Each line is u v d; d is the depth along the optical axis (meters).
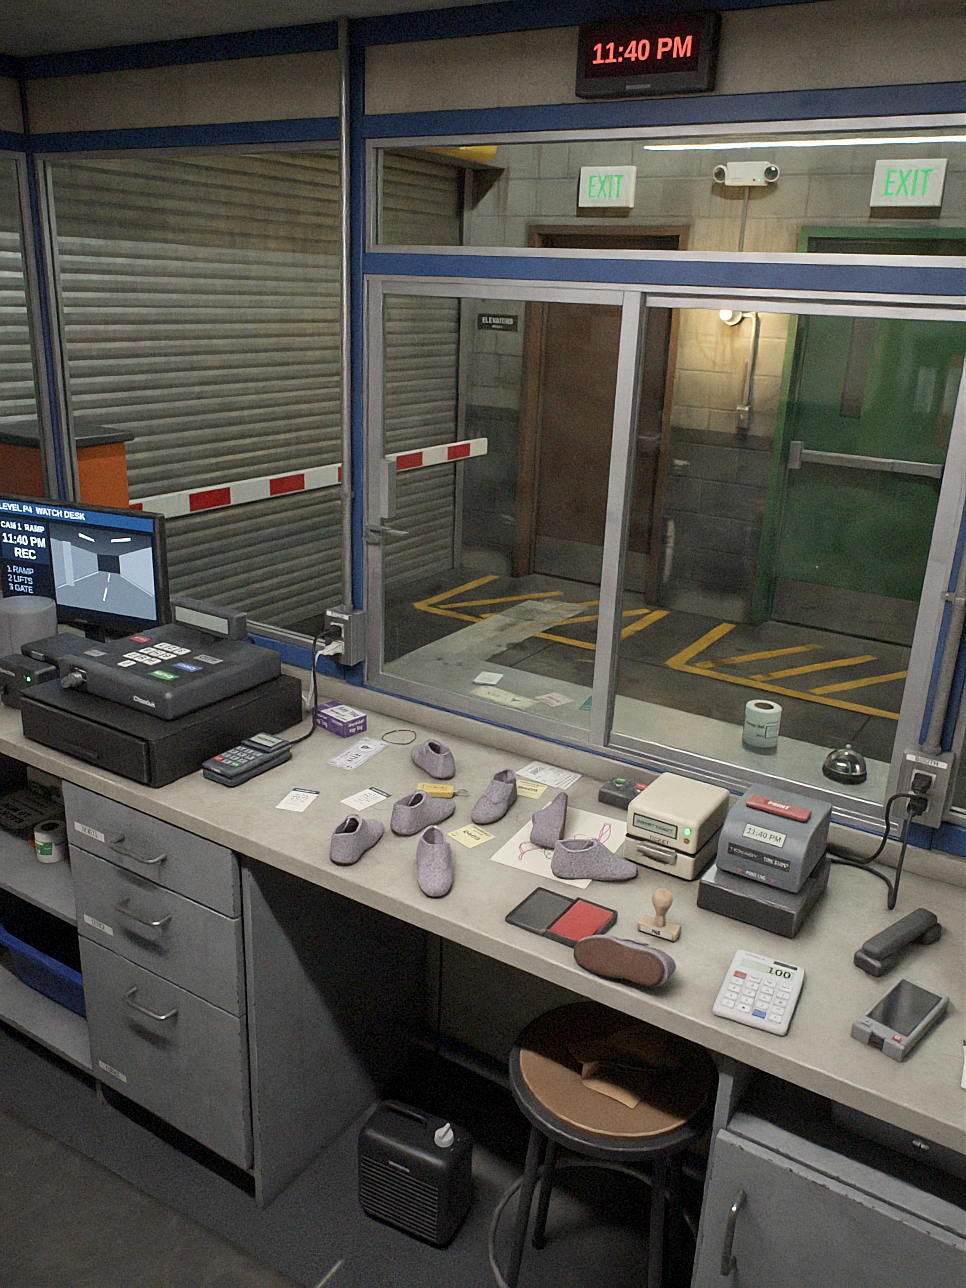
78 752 2.066
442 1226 2.067
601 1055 1.729
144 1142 2.329
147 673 2.110
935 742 1.720
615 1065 1.697
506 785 1.956
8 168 3.988
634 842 1.790
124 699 2.093
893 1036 1.374
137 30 2.155
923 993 1.464
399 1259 2.075
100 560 2.549
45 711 2.108
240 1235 2.113
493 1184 2.258
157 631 2.361
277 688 2.232
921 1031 1.398
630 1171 2.047
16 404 4.195
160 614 2.536
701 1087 1.709
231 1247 2.075
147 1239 2.085
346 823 1.804
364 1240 2.113
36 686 2.189
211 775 2.031
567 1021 1.850
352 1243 2.106
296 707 2.297
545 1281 2.042
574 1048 1.776
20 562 2.640
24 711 2.149
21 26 2.163
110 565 2.542
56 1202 2.161
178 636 2.334
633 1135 1.608
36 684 2.257
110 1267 2.027
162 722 2.040
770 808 1.681
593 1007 1.889
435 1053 2.398
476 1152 2.339
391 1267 2.058
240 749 2.093
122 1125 2.372
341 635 2.336
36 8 2.007
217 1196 2.200
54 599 2.637
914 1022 1.404
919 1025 1.401
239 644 2.299
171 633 2.351
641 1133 1.611
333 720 2.268
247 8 1.940
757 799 1.708
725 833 1.671
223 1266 2.034
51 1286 1.985
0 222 3.994
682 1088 1.705
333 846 1.759
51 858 2.495
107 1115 2.399
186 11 1.981
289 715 2.282
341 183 2.056
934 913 1.625
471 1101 2.484
